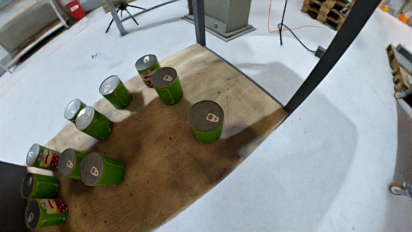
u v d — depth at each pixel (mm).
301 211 457
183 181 383
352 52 1168
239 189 538
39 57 1438
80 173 275
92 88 879
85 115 378
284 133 671
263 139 450
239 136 459
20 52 1349
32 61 1416
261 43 1110
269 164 591
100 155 311
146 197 351
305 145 628
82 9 2109
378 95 805
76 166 289
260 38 1157
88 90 870
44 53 1484
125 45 1174
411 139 537
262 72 909
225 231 441
